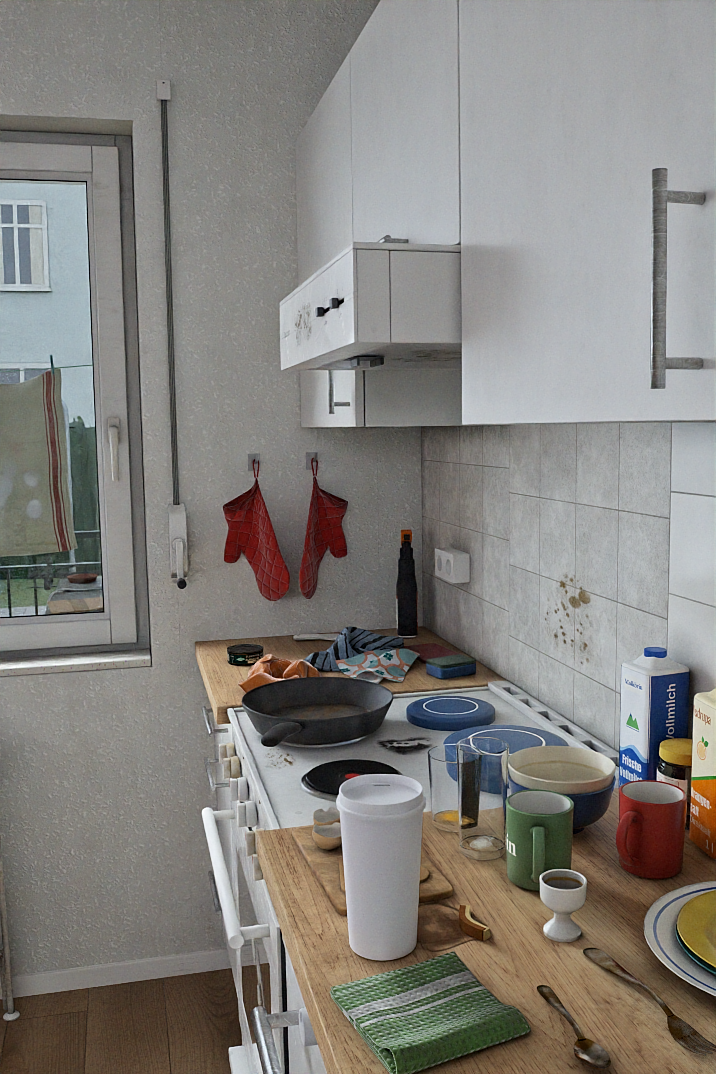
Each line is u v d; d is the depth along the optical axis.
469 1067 0.788
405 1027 0.827
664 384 0.733
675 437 1.353
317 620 2.503
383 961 0.952
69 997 2.402
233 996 2.405
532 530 1.850
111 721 2.398
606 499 1.558
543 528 1.800
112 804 2.420
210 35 2.284
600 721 1.608
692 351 0.754
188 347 2.350
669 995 0.882
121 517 2.449
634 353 0.840
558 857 1.085
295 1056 1.244
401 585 2.408
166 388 2.347
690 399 0.760
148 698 2.415
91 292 2.400
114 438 2.361
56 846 2.395
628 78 0.826
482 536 2.113
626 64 0.828
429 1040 0.793
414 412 1.888
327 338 1.393
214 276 2.347
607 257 0.879
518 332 1.085
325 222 2.053
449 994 0.879
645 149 0.806
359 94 1.727
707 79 0.715
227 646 2.364
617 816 1.298
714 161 0.713
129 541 2.461
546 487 1.780
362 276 1.230
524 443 1.869
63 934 2.422
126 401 2.423
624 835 1.086
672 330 0.780
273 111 2.340
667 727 1.316
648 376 0.820
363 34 1.682
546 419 1.023
